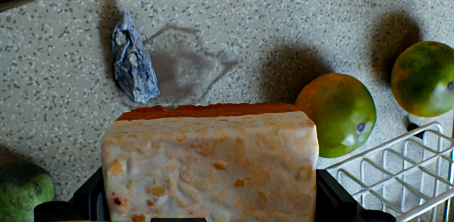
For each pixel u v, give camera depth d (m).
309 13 0.347
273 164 0.129
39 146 0.309
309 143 0.129
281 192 0.131
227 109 0.155
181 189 0.128
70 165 0.323
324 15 0.353
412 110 0.378
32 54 0.282
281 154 0.128
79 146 0.320
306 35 0.354
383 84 0.407
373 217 0.115
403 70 0.368
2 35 0.270
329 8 0.352
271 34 0.342
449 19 0.408
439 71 0.348
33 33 0.277
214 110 0.155
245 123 0.133
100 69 0.304
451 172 0.502
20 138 0.301
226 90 0.347
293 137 0.128
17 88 0.287
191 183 0.128
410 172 0.443
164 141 0.125
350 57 0.380
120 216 0.129
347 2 0.356
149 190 0.128
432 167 0.487
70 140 0.316
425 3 0.388
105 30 0.294
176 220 0.091
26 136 0.302
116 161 0.125
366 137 0.341
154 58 0.315
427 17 0.396
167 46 0.315
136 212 0.129
